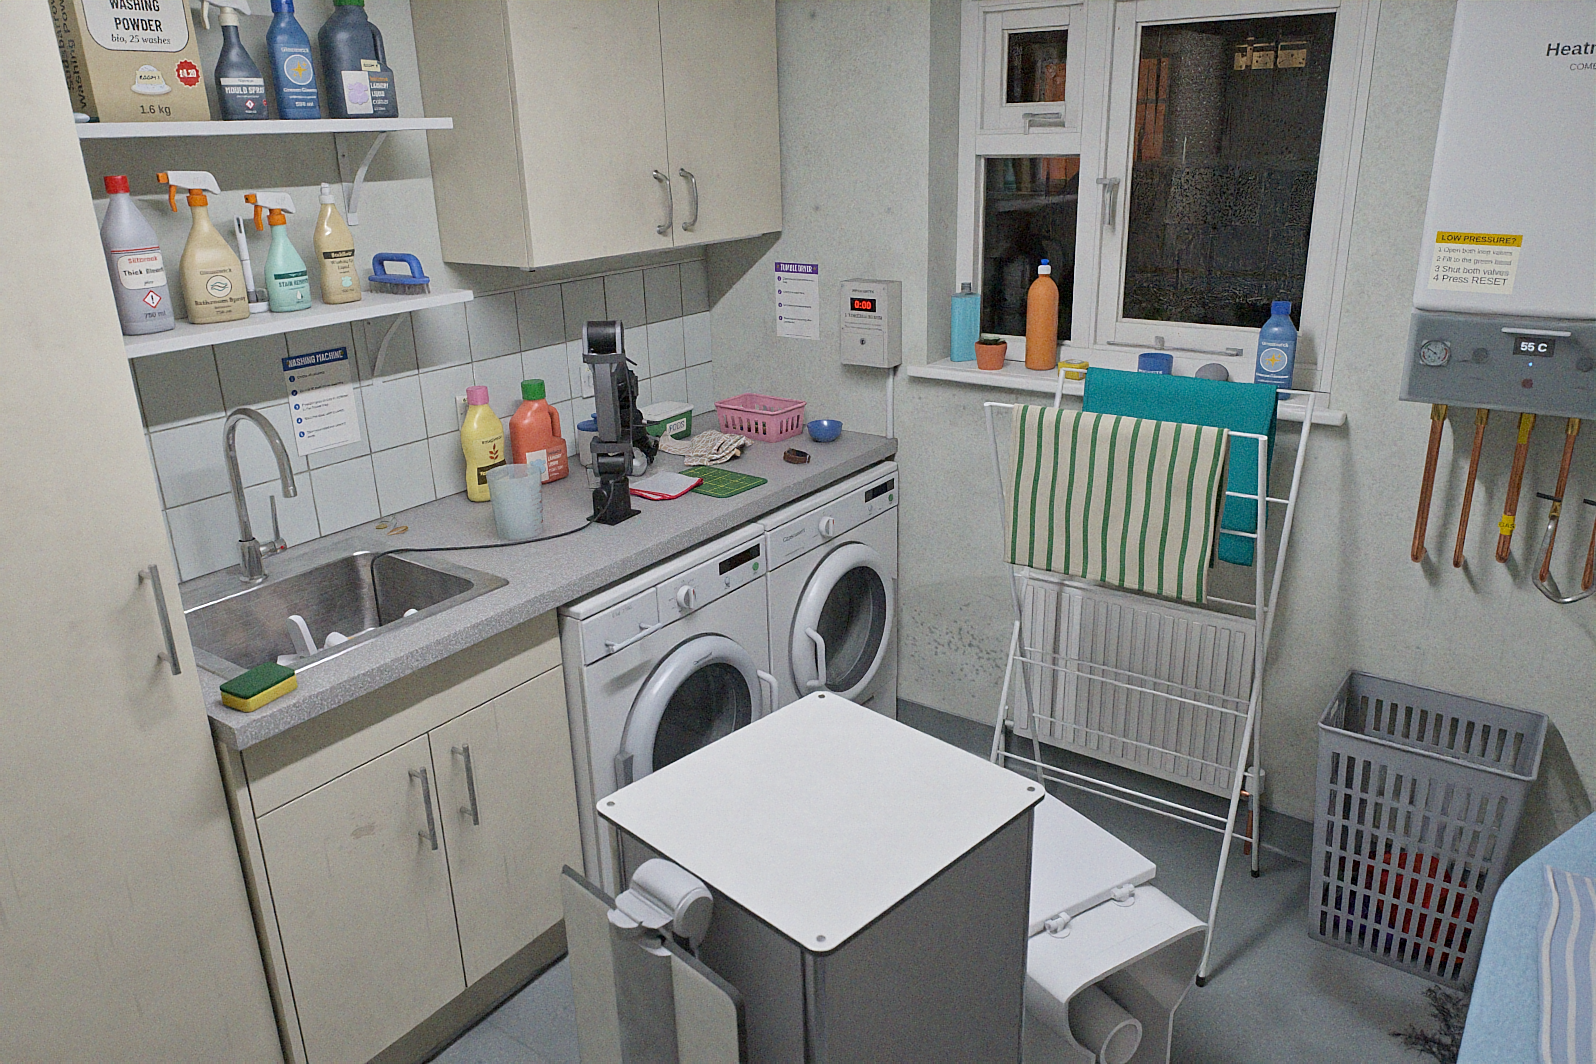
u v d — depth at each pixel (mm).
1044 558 2340
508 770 2229
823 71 2967
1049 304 2858
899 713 3430
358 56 2231
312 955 1934
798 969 1316
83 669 1573
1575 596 2139
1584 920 1294
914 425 3112
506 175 2427
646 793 1566
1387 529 2475
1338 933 2542
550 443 2814
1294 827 2792
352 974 2009
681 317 3326
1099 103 2725
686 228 2817
